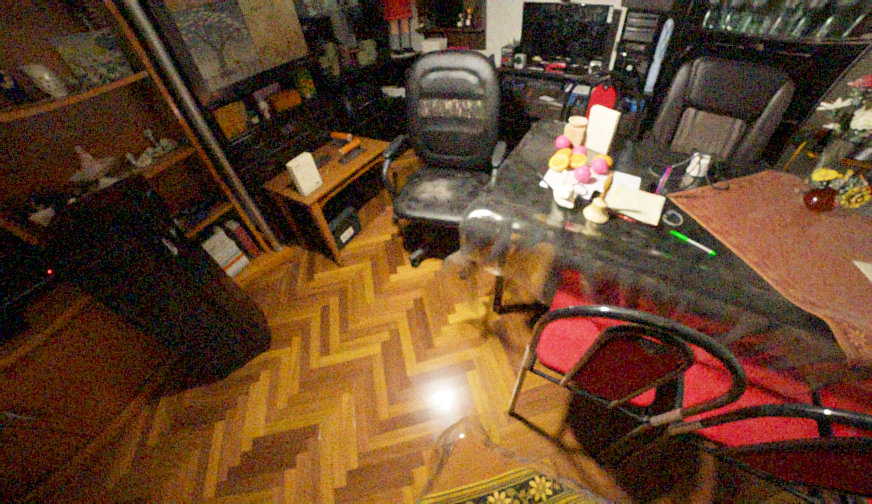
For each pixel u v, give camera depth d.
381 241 2.029
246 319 1.347
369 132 2.341
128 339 1.219
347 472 1.093
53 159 1.052
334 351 1.477
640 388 0.637
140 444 1.164
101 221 0.753
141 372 1.287
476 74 1.329
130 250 0.848
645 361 0.531
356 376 1.377
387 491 1.041
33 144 0.991
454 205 1.467
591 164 1.085
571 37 1.716
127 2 0.877
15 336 0.891
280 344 1.522
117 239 0.806
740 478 0.930
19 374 0.877
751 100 1.129
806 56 1.045
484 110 1.422
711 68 1.151
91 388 1.082
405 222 2.151
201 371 1.427
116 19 0.899
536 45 1.854
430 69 1.376
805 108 1.167
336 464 1.115
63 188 1.108
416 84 1.432
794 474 0.533
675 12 1.467
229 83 1.352
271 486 1.058
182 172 1.566
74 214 0.805
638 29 1.322
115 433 1.177
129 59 1.080
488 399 1.261
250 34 1.343
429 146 1.637
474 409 1.237
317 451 1.151
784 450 0.492
